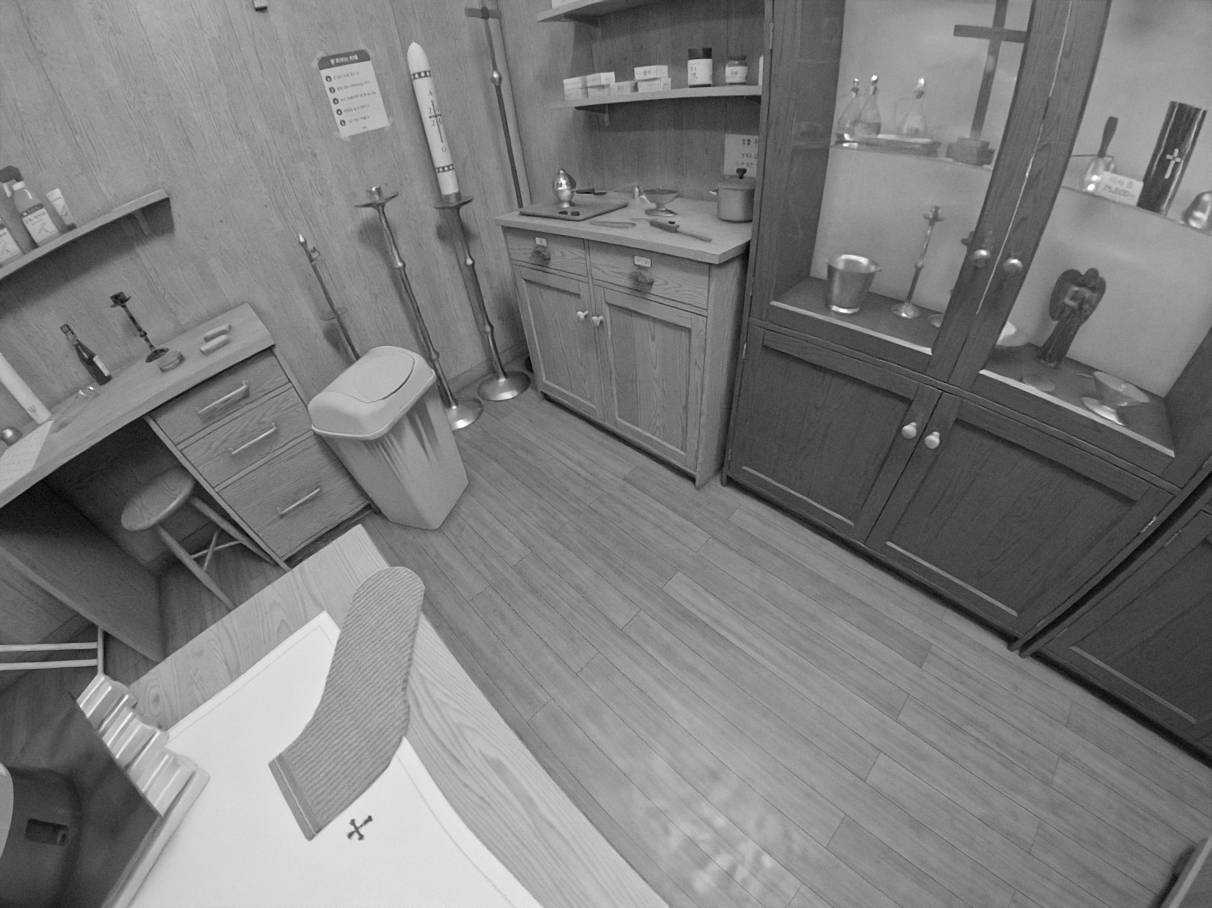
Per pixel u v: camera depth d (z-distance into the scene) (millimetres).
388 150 1580
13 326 935
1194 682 656
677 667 1189
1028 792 797
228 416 1190
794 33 686
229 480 1267
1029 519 871
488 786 318
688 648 1226
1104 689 891
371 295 1826
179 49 938
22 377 1007
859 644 1162
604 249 1313
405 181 1690
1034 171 551
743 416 1394
